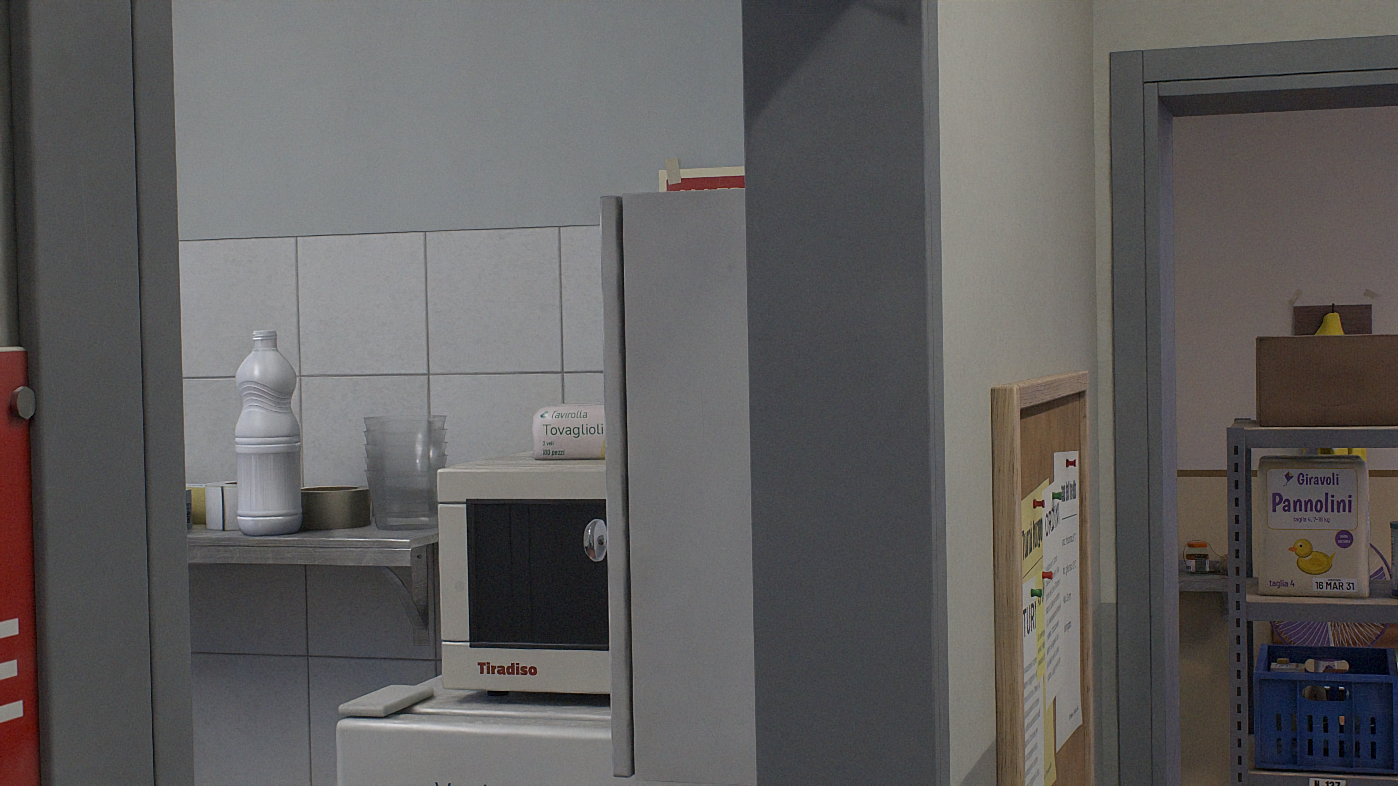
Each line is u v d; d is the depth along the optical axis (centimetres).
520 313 274.9
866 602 142.3
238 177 286.8
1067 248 223.3
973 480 161.4
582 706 216.4
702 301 154.3
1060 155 218.0
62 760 43.5
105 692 45.0
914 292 140.4
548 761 206.0
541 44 272.5
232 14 286.1
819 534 143.1
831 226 142.0
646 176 268.8
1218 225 663.1
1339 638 655.4
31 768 42.9
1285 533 446.3
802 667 143.8
